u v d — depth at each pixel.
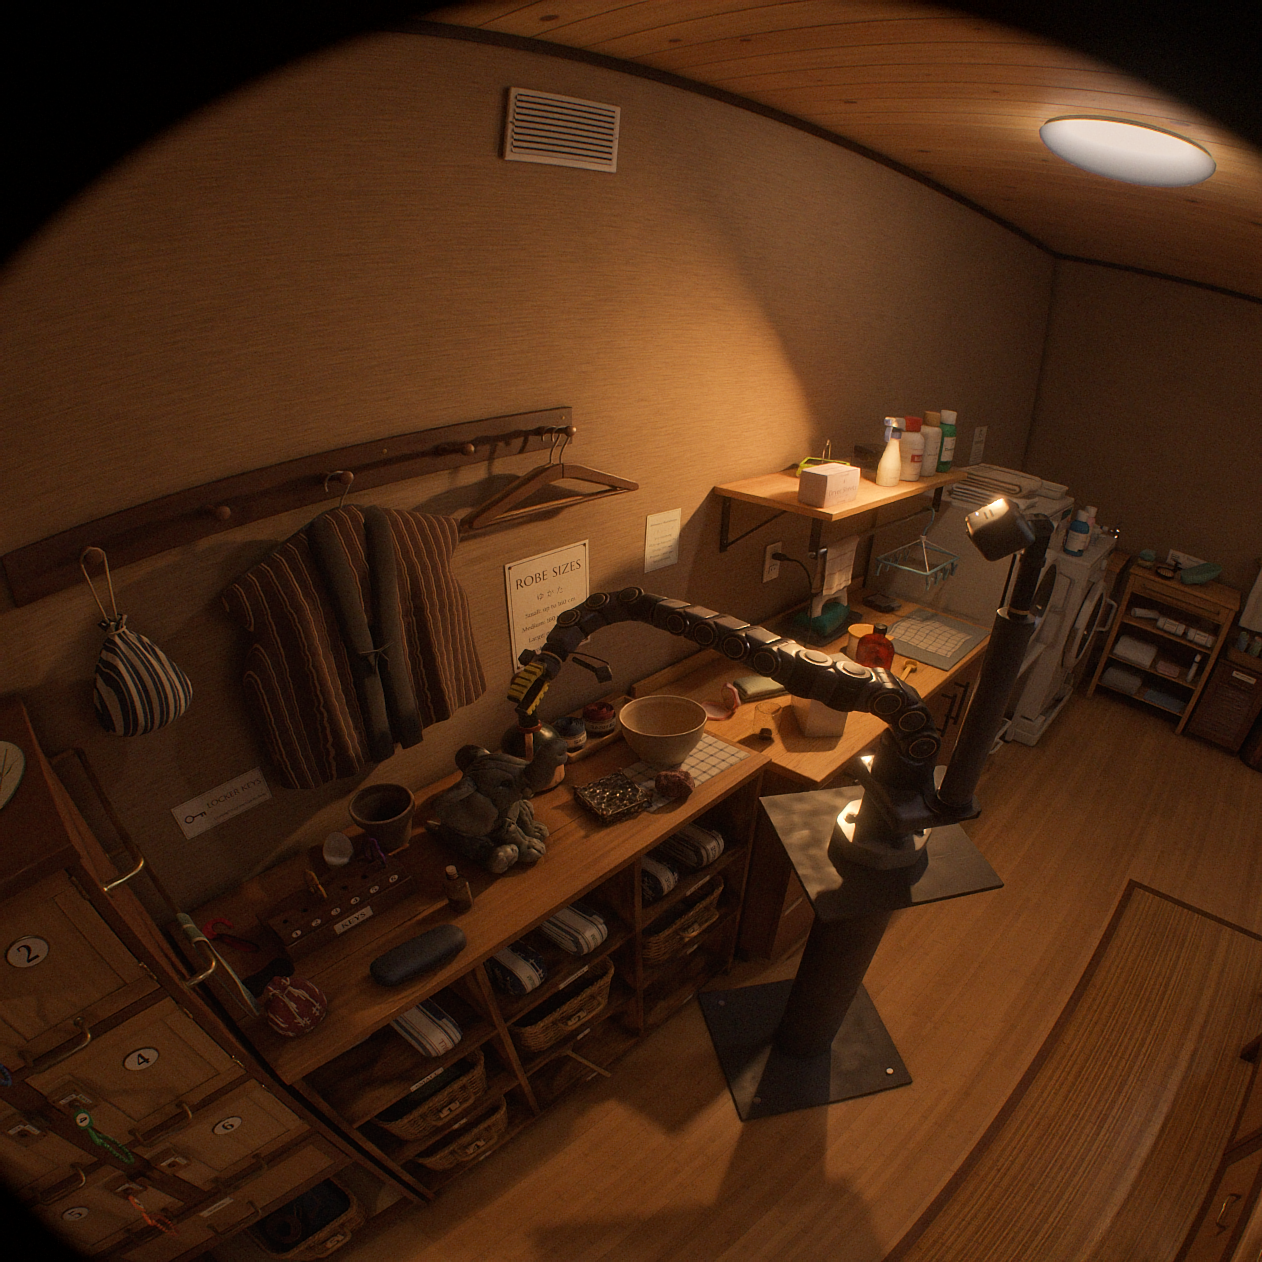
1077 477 3.248
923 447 1.774
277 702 0.980
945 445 1.906
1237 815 2.703
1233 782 2.913
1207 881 2.361
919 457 1.782
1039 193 1.514
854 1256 1.273
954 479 1.943
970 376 2.454
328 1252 1.038
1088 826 2.645
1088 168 0.953
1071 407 3.066
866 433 2.061
